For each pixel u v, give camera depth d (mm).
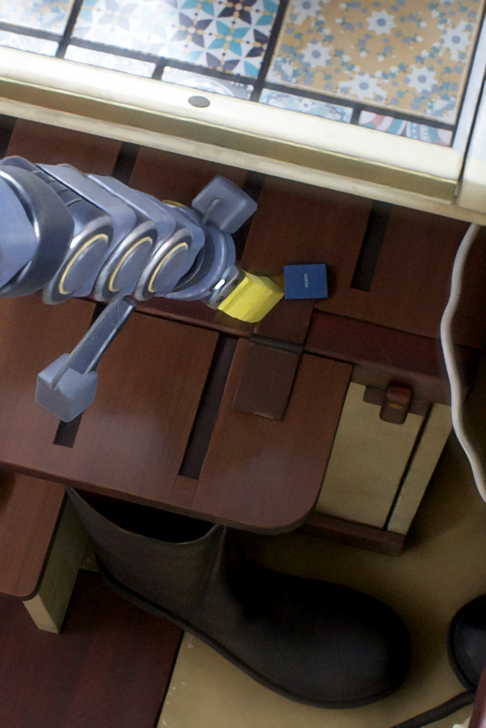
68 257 808
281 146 954
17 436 1229
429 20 978
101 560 1674
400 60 972
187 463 1223
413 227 1260
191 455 1225
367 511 1672
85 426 1229
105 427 1228
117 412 1231
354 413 1397
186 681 1729
